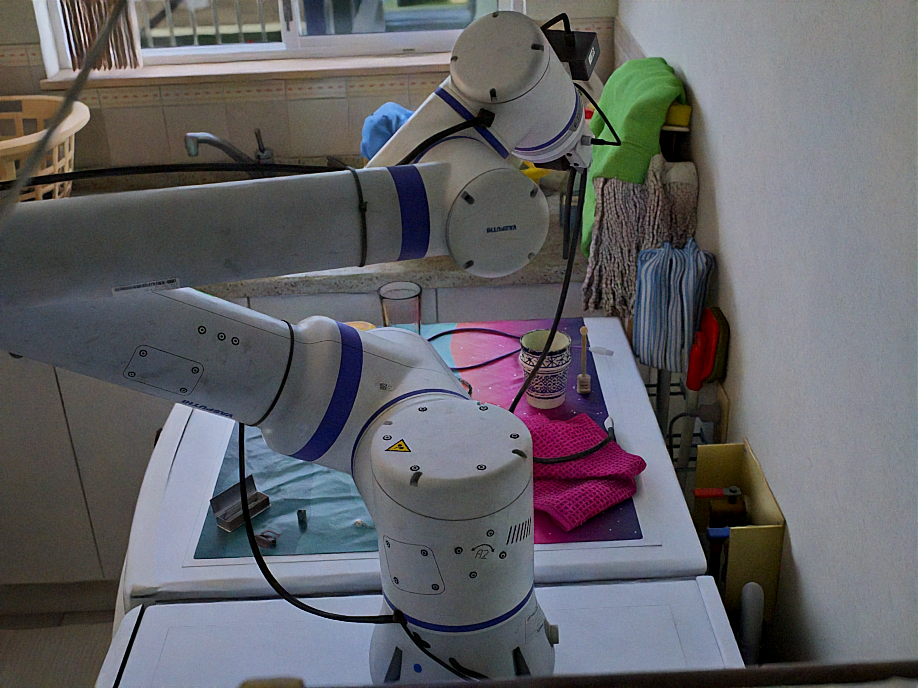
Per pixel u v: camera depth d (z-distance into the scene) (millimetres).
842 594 1232
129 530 2563
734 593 1488
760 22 1449
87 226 880
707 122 1770
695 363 1737
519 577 1075
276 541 1377
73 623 2706
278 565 1338
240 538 1386
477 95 1065
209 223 907
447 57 2710
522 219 966
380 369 1169
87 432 2440
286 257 937
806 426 1333
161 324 1065
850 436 1184
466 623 1063
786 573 1445
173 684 1174
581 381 1664
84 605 2738
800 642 1397
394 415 1100
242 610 1277
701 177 1830
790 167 1349
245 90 2699
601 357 1778
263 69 2676
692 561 1316
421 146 1036
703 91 1788
